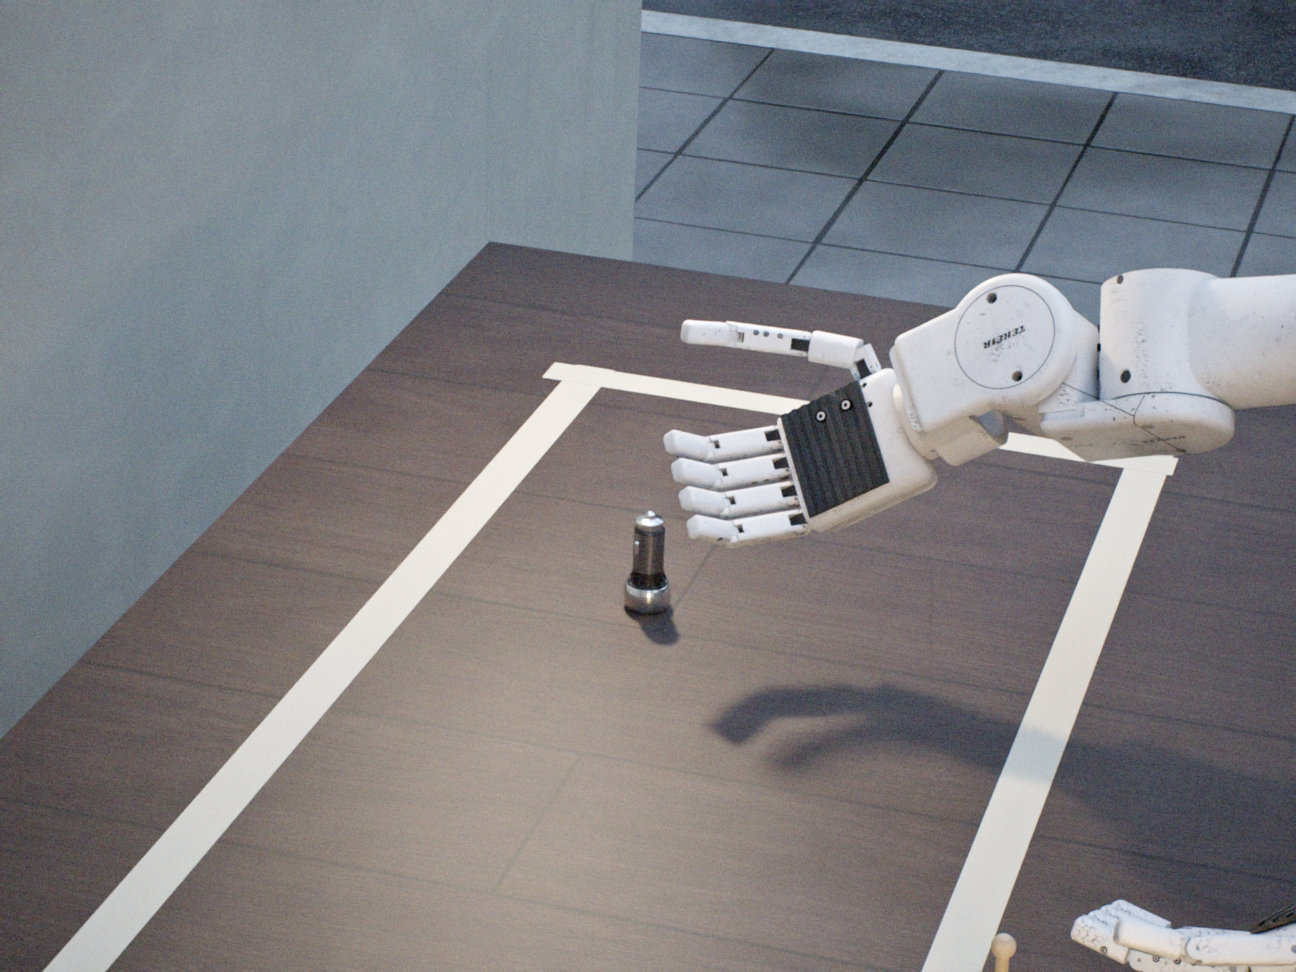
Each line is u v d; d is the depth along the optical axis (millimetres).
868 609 2109
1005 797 1896
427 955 1723
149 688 1976
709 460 2033
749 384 2439
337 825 1839
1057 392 1918
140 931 1733
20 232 2552
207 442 2995
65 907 1752
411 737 1934
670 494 2257
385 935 1739
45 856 1798
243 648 2027
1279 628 2107
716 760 1923
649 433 2350
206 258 2924
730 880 1802
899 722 1973
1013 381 1910
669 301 2585
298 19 3047
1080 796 1901
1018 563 2179
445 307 2555
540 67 3807
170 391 2892
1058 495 2280
